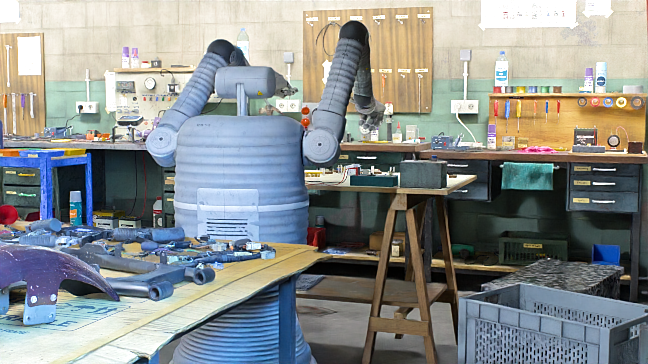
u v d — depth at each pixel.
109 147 5.776
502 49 5.505
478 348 3.096
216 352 2.905
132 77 6.123
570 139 5.246
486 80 5.555
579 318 3.217
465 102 5.565
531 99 5.300
